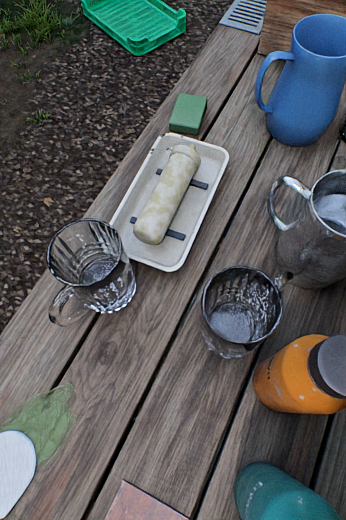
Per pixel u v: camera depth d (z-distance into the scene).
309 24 0.526
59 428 0.443
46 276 0.534
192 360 0.477
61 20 2.106
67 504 0.410
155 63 1.924
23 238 1.469
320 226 0.384
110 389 0.463
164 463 0.426
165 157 0.626
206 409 0.451
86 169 1.619
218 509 0.405
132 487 0.413
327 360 0.258
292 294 0.516
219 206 0.583
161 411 0.451
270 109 0.596
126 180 0.609
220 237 0.561
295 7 0.637
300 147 0.635
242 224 0.568
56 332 0.497
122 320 0.503
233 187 0.599
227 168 0.617
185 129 0.641
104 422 0.446
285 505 0.261
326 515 0.252
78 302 0.515
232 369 0.472
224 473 0.421
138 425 0.444
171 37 2.002
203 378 0.467
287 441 0.434
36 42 2.019
